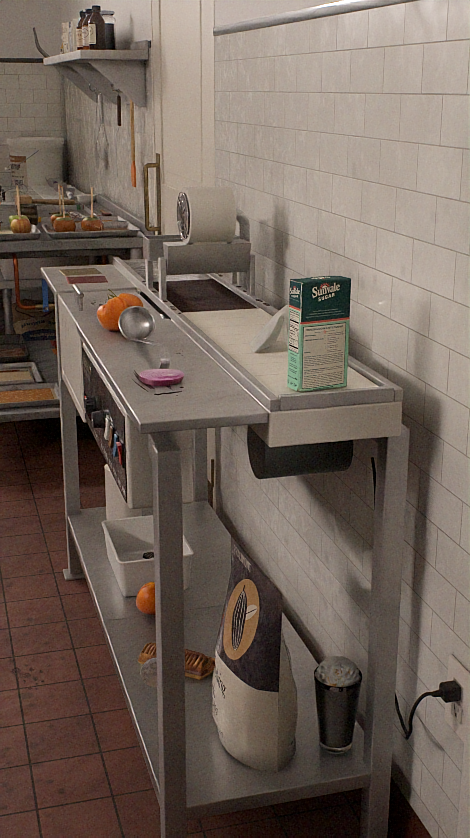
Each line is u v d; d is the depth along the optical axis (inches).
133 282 102.73
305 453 70.01
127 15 155.04
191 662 86.29
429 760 72.07
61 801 82.86
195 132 121.46
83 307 92.62
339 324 64.02
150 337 80.62
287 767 74.43
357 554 82.10
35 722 93.16
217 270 91.39
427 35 63.67
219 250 90.23
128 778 85.64
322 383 64.57
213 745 76.90
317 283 62.49
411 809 75.82
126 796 83.47
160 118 138.85
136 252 150.16
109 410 70.61
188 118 124.18
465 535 64.18
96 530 114.18
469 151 59.85
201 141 119.58
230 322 83.66
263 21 93.25
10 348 184.26
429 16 63.22
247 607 74.09
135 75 145.67
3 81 228.58
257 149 98.68
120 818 80.95
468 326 61.65
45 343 194.17
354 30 74.32
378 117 71.57
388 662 71.36
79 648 105.47
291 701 73.40
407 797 76.36
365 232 75.37
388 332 72.88
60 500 143.26
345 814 81.47
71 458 116.35
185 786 69.75
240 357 72.80
